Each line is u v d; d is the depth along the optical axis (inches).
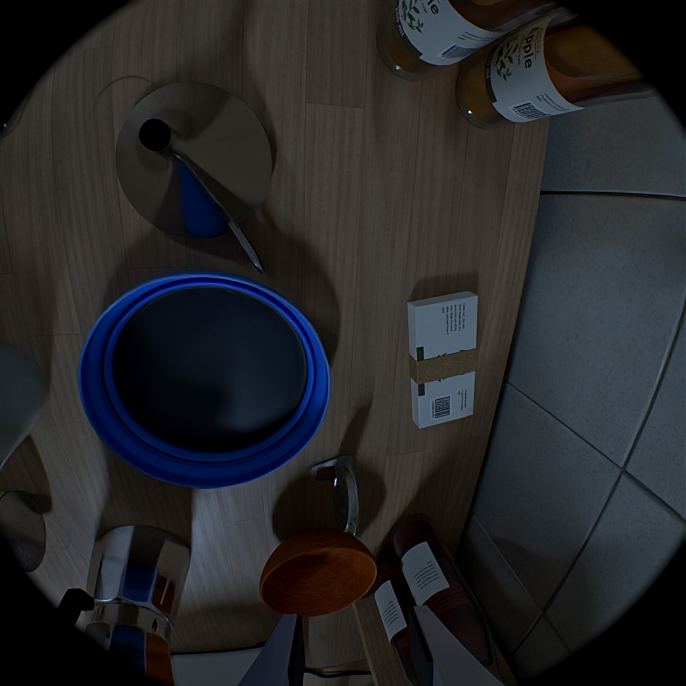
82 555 12.31
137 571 10.80
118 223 8.78
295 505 13.70
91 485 11.30
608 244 9.80
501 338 13.09
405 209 10.47
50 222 8.31
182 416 10.99
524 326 13.68
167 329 9.93
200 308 9.96
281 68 8.36
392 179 10.06
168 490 12.09
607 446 10.07
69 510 11.45
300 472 13.14
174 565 12.01
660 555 7.82
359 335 11.64
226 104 7.70
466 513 16.52
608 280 9.91
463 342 11.97
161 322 9.84
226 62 8.02
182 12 7.29
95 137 7.90
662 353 8.35
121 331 9.59
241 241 8.70
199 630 15.54
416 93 9.32
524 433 13.85
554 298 12.09
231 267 9.90
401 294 11.46
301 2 7.84
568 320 11.52
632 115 8.33
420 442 14.02
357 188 9.93
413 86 9.23
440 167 10.25
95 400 9.50
